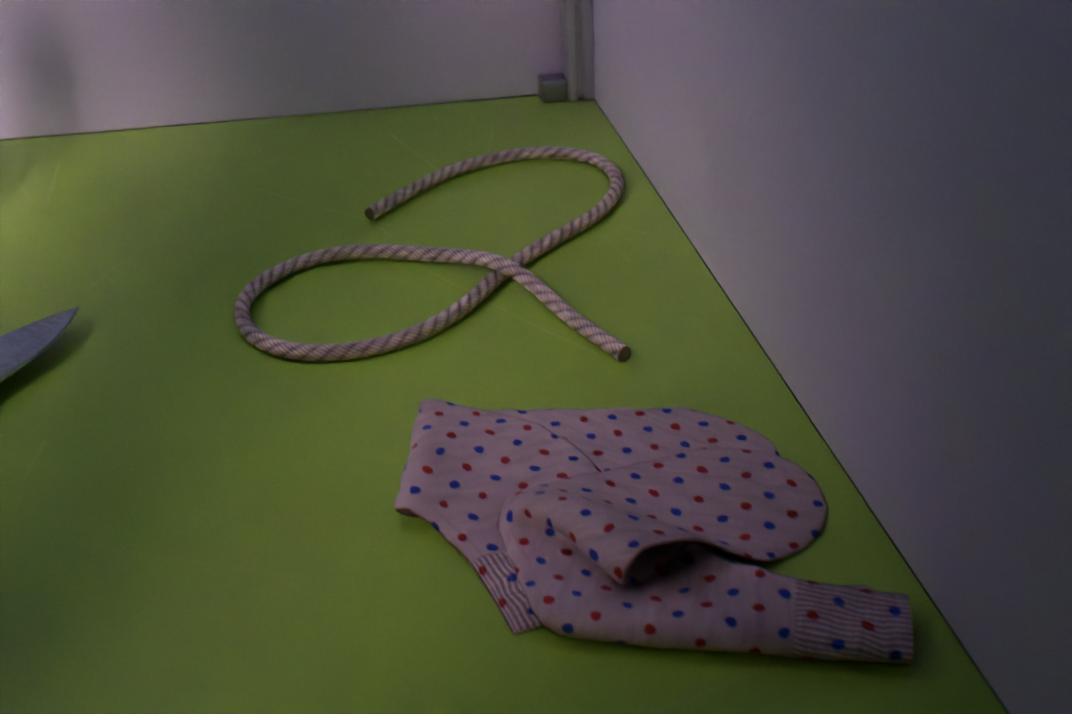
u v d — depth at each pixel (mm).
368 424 539
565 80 913
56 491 508
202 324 633
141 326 636
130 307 656
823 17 470
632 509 463
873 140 434
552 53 926
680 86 679
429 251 676
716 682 392
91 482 513
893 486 442
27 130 918
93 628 432
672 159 709
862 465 468
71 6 893
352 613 431
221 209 771
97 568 462
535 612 413
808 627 398
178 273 690
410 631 421
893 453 440
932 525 413
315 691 399
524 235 707
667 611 409
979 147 362
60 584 455
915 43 397
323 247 710
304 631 424
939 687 384
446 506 473
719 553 447
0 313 659
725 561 433
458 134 868
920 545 424
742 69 571
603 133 851
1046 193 329
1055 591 340
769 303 560
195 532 478
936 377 401
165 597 445
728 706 382
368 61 919
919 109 398
